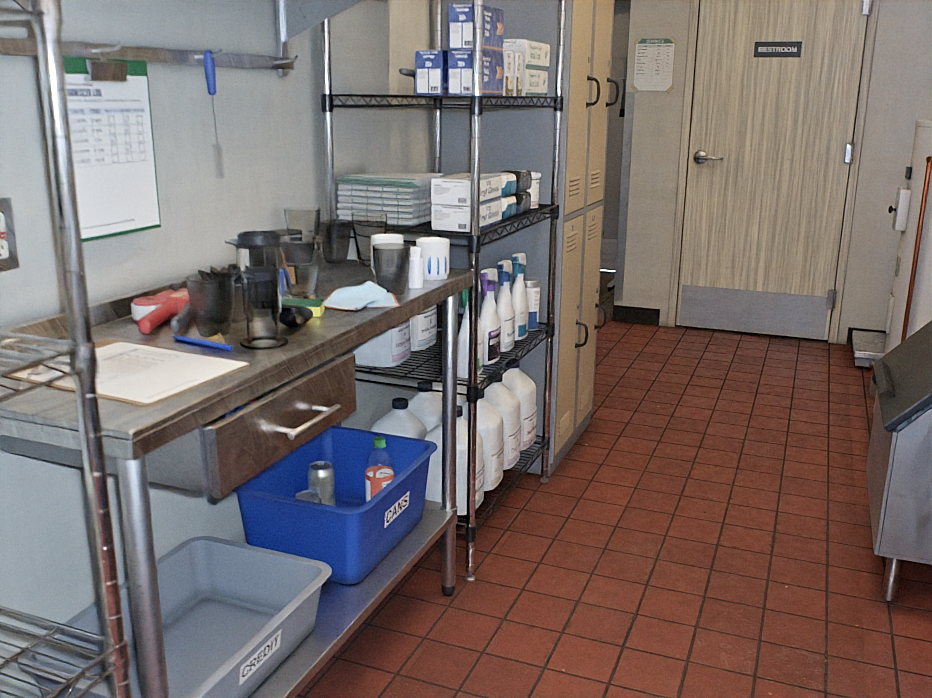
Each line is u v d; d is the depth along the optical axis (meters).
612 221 6.861
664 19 4.904
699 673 2.110
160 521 1.917
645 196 5.186
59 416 1.185
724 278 5.136
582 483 3.148
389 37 2.649
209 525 2.084
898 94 4.570
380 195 2.394
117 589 1.148
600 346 4.883
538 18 2.813
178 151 1.840
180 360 1.428
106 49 1.558
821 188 4.823
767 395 4.102
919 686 2.065
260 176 2.120
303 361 1.509
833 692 2.043
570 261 3.099
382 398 2.882
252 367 1.408
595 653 2.183
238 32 1.979
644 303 5.347
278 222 2.213
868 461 2.854
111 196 1.621
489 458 2.648
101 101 1.575
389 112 2.704
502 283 2.605
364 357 2.499
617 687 2.057
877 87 4.598
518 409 2.834
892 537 2.335
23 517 1.567
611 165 6.756
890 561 2.397
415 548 2.154
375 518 2.002
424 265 2.073
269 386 1.420
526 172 2.651
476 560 2.618
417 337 2.641
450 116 3.004
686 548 2.699
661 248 5.227
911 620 2.330
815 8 4.615
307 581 1.830
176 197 1.850
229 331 1.619
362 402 2.752
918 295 3.816
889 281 4.810
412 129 2.867
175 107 1.816
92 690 1.425
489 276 2.472
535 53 2.584
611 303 5.905
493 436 2.636
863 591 2.468
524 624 2.302
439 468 2.499
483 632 2.265
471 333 2.308
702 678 2.091
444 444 2.308
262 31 2.062
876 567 2.595
